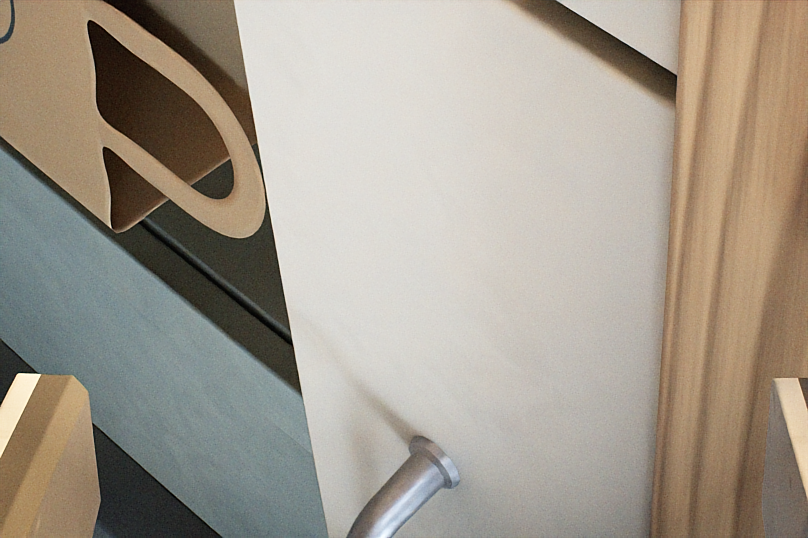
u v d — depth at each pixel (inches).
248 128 34.87
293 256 17.87
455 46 13.81
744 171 10.72
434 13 13.77
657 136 12.63
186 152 34.34
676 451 13.01
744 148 10.60
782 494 9.27
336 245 17.06
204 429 42.05
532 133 13.71
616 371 14.73
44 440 9.14
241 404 39.40
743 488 12.64
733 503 12.85
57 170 33.20
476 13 13.38
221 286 38.12
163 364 41.54
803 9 9.62
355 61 14.98
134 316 41.13
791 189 10.49
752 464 12.39
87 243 40.05
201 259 38.30
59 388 9.67
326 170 16.38
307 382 19.37
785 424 9.24
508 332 15.65
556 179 13.82
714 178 10.96
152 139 34.56
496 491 17.58
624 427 15.14
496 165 14.32
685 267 11.68
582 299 14.50
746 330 11.58
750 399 11.97
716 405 12.30
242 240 38.57
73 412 9.55
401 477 17.92
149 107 35.14
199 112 35.11
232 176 39.71
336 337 18.20
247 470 41.54
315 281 17.82
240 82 35.11
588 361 14.96
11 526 8.38
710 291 11.63
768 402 11.84
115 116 34.97
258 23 15.79
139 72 35.83
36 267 44.27
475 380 16.58
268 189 17.44
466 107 14.17
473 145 14.40
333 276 17.48
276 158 16.96
